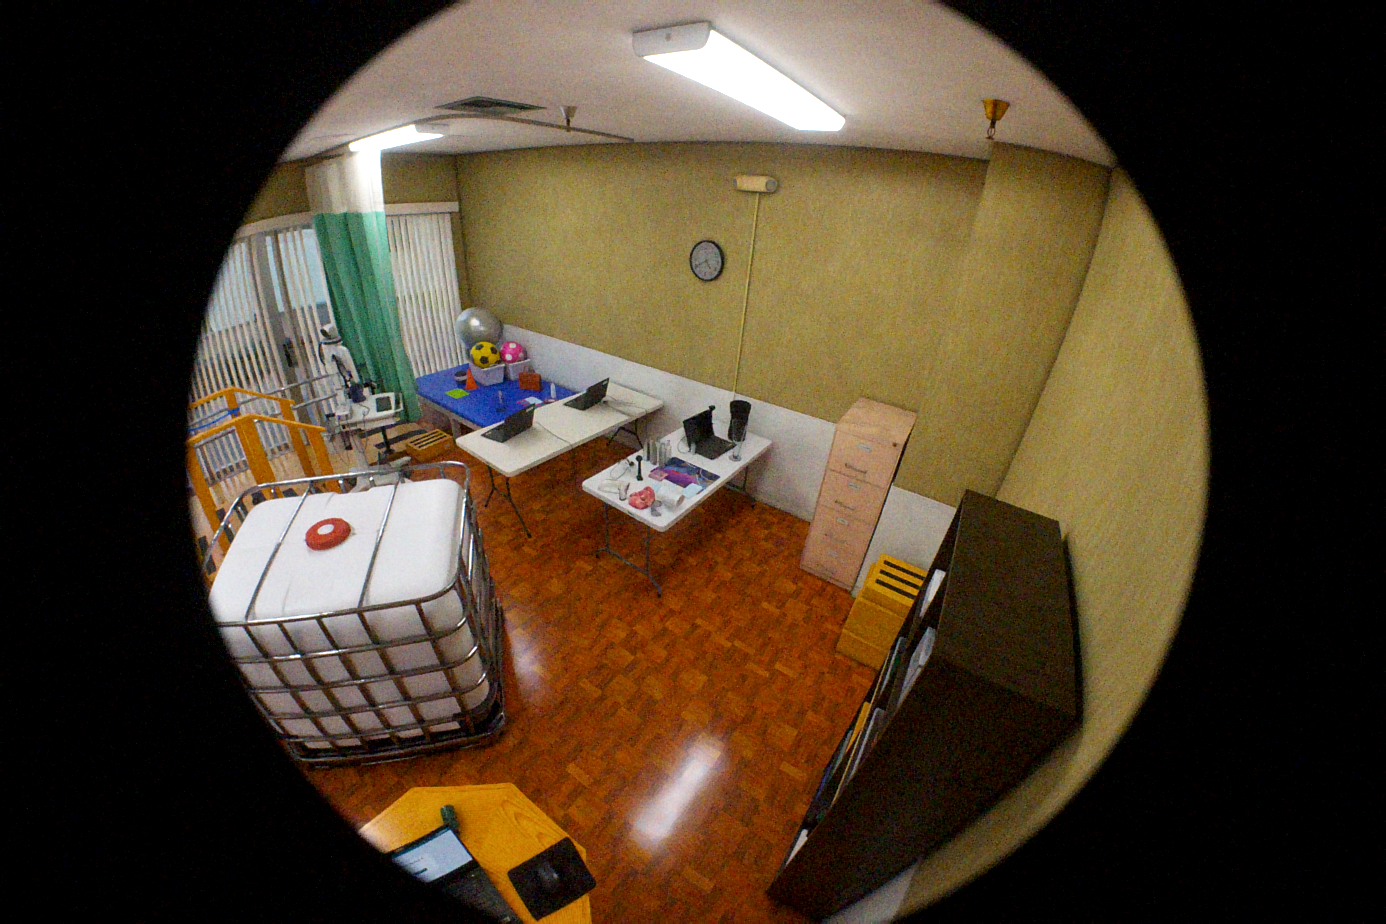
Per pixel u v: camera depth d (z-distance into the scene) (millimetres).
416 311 5134
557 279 4722
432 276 5120
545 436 3678
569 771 2131
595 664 2701
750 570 3520
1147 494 778
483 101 2036
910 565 2823
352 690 1728
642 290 4167
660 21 1027
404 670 1775
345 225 3514
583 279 4518
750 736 2376
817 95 1645
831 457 3046
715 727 2411
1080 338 1708
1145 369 955
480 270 5403
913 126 1922
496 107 2178
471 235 5247
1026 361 2171
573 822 1920
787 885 1547
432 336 5436
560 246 4516
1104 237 1650
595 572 3376
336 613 1484
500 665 2498
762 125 2425
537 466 4591
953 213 2612
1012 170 1877
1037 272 1992
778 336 3602
